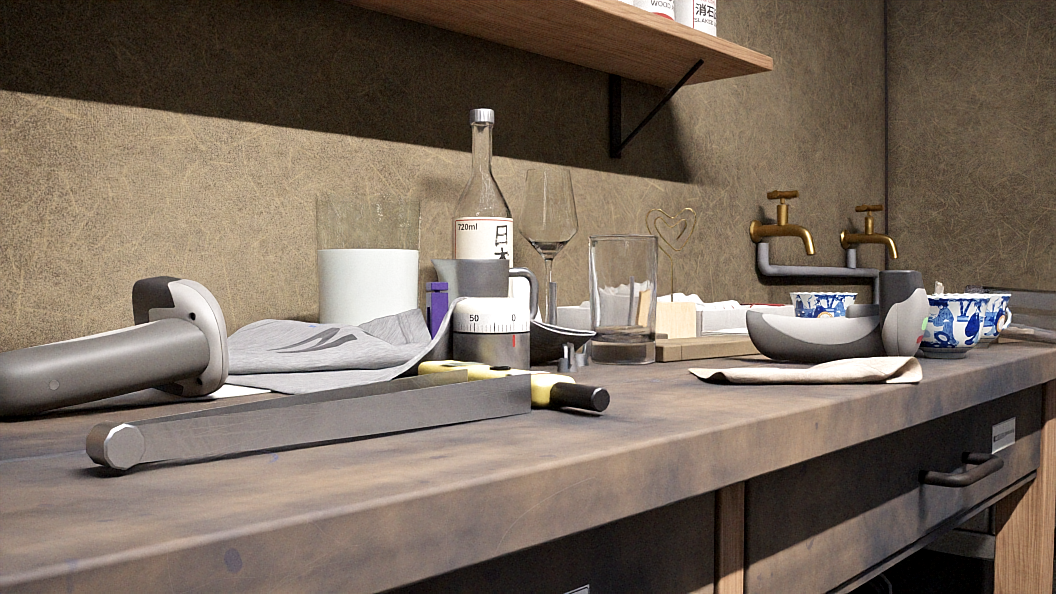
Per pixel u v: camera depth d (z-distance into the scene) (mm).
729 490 562
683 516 525
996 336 1011
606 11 1147
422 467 366
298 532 287
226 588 269
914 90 2283
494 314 708
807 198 2015
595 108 1467
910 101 2291
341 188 1113
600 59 1392
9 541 255
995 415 967
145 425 353
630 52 1349
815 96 2039
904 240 2310
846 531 690
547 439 431
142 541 257
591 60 1398
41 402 478
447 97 1236
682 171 1652
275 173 1046
